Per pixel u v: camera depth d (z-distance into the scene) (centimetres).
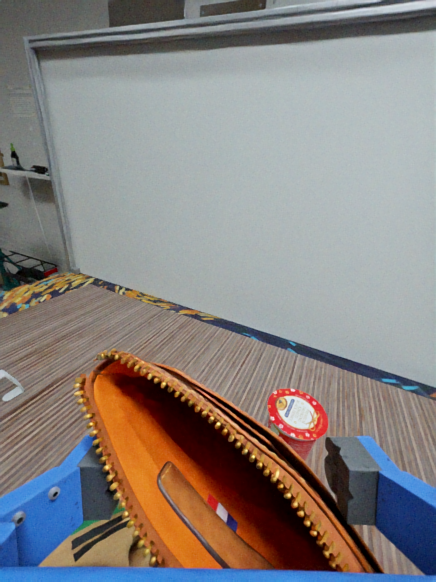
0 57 139.6
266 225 54.2
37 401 40.0
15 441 34.2
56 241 178.4
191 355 53.3
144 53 51.6
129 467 7.7
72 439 35.1
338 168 45.2
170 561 6.7
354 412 44.1
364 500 7.4
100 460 7.0
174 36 46.8
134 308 68.3
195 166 55.8
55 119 66.8
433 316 47.6
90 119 62.4
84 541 23.3
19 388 41.0
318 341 59.2
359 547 9.8
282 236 53.6
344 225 48.1
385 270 48.1
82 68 58.4
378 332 52.8
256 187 52.1
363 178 44.2
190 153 55.2
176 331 60.6
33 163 159.2
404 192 42.6
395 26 36.4
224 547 8.0
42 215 174.3
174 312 68.5
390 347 53.0
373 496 7.4
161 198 62.4
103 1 106.7
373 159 42.7
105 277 81.9
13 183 174.5
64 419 37.7
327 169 45.9
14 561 5.6
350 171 44.6
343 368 54.6
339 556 6.3
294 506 6.5
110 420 8.2
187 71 49.5
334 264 51.4
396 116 39.7
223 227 58.4
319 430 27.8
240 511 10.1
